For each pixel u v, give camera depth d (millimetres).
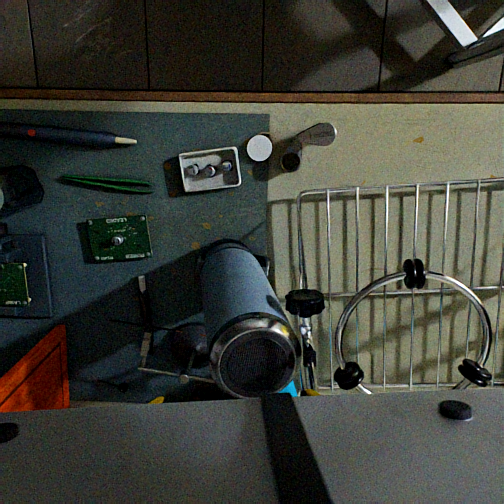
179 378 542
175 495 64
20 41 1277
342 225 576
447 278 252
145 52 1265
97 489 66
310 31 1226
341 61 1241
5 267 572
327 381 639
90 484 68
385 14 1206
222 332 354
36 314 621
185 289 611
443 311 600
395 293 567
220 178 564
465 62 1135
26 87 1312
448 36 1111
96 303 625
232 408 95
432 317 603
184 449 77
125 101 550
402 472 68
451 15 1073
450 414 86
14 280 577
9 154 575
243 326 350
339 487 64
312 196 568
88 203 586
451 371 623
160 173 570
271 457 70
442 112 533
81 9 1245
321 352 627
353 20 1212
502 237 569
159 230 590
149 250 587
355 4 1202
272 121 546
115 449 78
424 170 552
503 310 595
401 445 76
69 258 609
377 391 639
